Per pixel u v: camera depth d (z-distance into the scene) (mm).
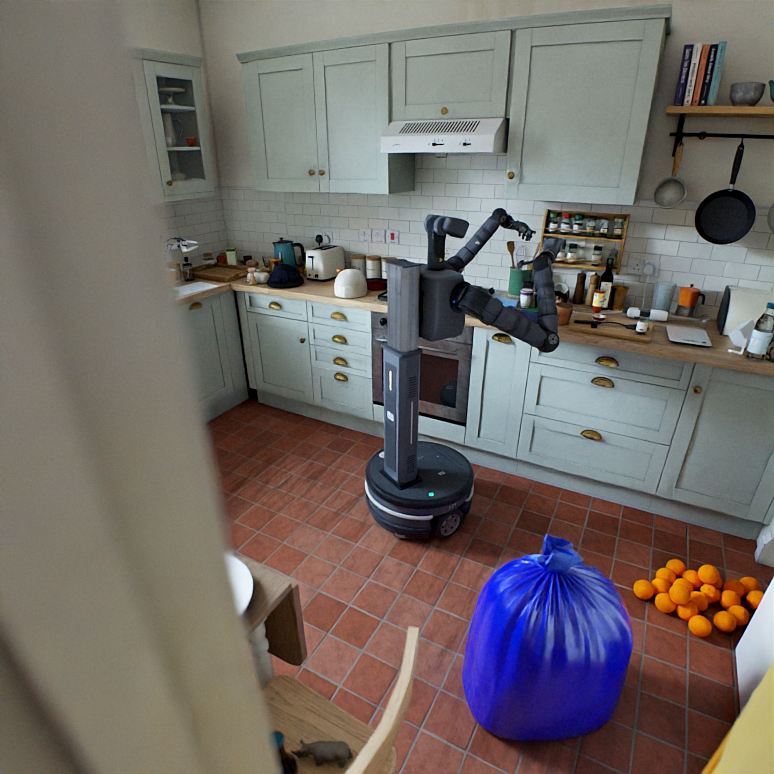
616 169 2097
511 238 2742
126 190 127
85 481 122
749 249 2219
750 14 1883
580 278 2565
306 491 2644
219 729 216
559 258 2595
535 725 1407
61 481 116
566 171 2196
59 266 116
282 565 2165
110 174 122
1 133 98
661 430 2206
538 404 2463
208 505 189
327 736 1094
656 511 2440
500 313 1827
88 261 122
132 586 142
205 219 3546
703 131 2128
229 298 3170
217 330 3138
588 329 2193
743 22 1905
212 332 3115
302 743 1038
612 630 1310
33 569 114
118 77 123
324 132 2681
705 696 1590
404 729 1525
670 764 1403
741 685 1532
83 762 143
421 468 2381
